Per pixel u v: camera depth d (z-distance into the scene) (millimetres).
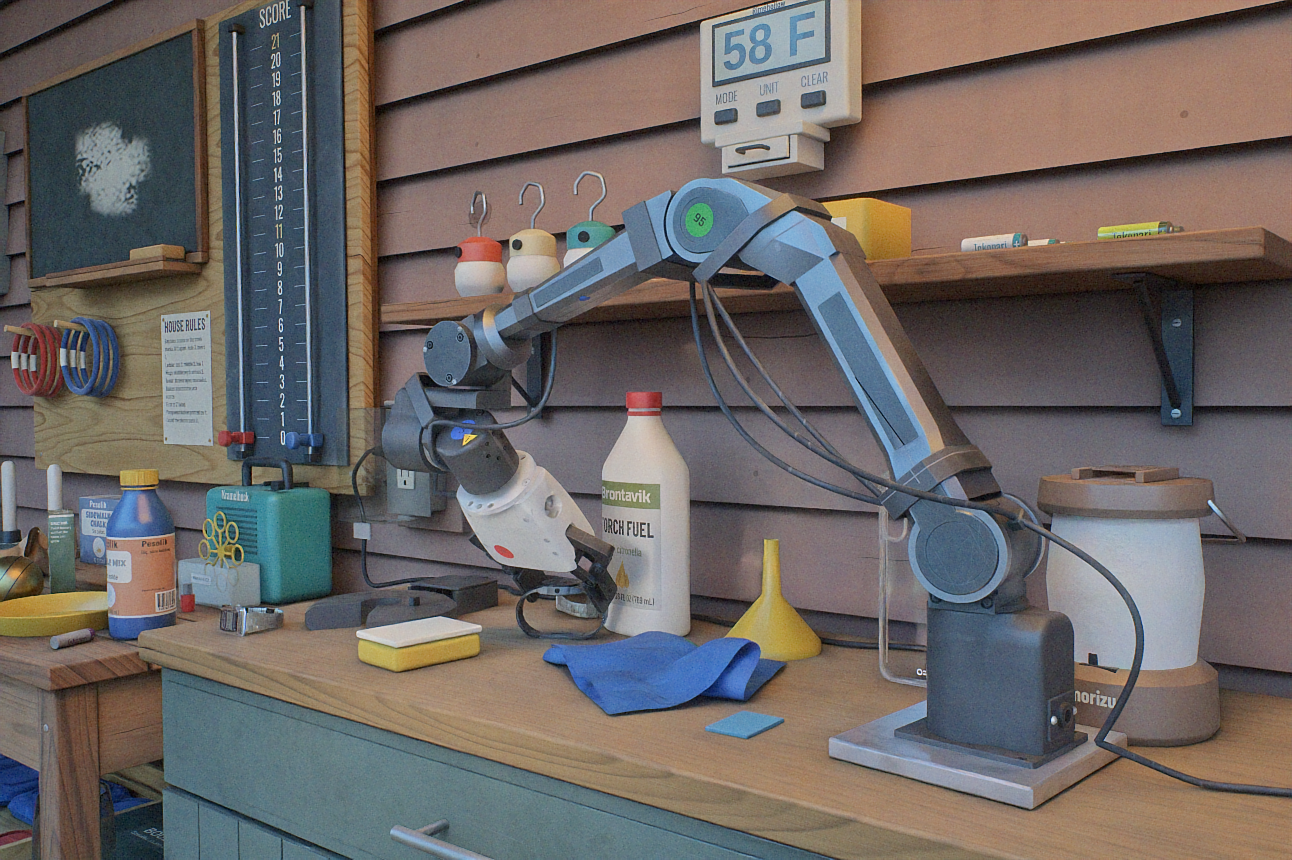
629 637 1086
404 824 896
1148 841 585
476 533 1041
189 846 1107
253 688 1002
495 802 828
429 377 1016
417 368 1505
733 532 1193
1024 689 673
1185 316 894
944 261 854
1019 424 999
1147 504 737
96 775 1199
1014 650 677
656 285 1030
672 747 747
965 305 1028
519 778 814
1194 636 760
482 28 1410
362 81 1502
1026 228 985
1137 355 929
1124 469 784
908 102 1055
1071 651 695
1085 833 596
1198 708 744
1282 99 856
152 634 1120
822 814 638
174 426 1821
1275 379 863
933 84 1041
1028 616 683
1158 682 741
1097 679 753
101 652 1218
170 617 1301
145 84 1832
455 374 937
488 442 945
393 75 1515
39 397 2132
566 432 1341
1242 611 885
